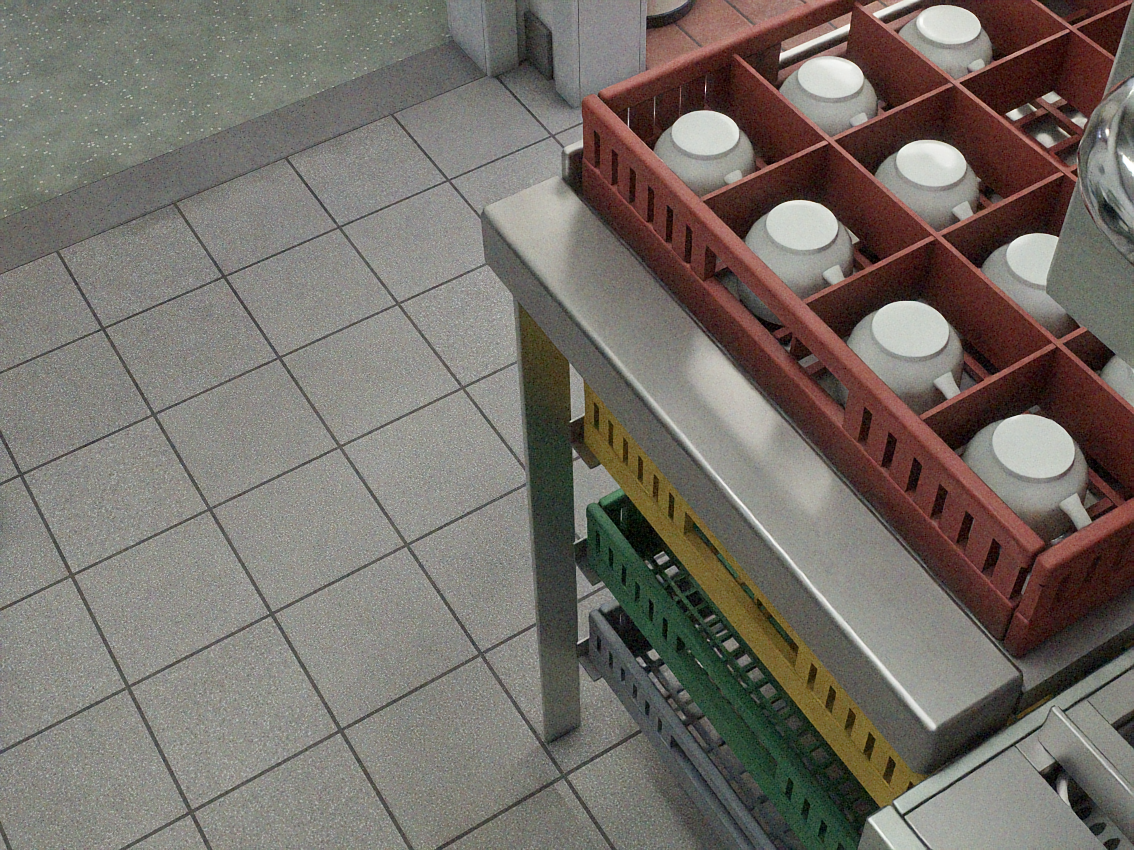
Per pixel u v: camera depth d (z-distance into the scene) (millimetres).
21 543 2098
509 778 1866
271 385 2265
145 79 2715
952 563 966
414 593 2034
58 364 2300
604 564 1567
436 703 1931
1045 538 974
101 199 2524
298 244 2448
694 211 1068
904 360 1016
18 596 2045
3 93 2700
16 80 2722
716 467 1024
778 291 1017
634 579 1511
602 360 1098
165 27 2808
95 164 2578
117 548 2090
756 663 1523
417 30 2786
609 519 1530
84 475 2169
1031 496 953
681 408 1056
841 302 1047
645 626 1538
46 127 2640
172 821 1840
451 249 2434
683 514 1321
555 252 1153
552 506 1526
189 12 2834
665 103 1186
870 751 1209
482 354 2294
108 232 2475
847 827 1320
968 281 1047
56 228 2484
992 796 916
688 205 1072
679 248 1114
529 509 1514
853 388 979
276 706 1934
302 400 2246
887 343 1020
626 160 1122
